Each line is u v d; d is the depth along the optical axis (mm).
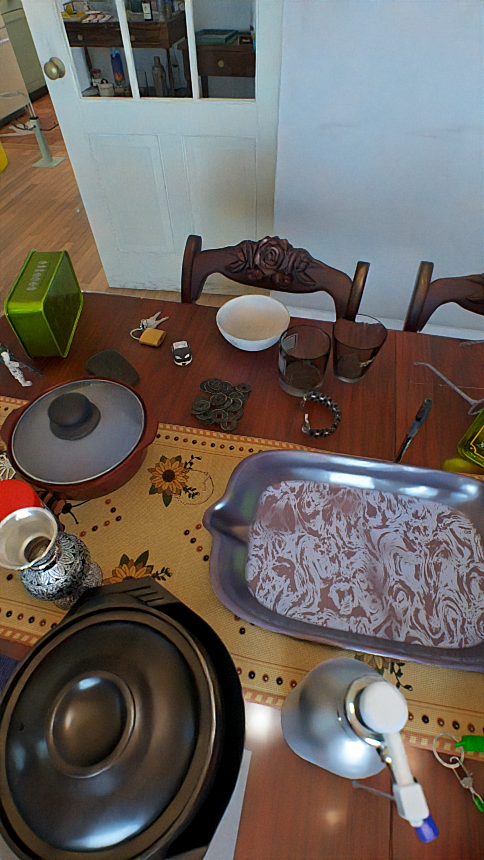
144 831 302
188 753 321
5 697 349
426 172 1316
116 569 511
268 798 378
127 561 517
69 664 348
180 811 309
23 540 410
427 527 526
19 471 516
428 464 596
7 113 3771
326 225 1524
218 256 840
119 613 397
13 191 2951
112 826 291
